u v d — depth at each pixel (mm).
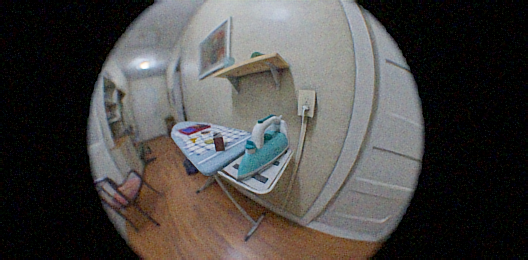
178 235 457
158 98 2644
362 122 249
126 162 606
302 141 449
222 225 664
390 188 201
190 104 1234
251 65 359
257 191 205
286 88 422
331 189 403
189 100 1223
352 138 291
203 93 898
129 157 740
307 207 563
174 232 468
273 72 374
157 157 1634
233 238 555
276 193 714
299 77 367
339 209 482
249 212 819
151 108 2502
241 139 456
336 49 222
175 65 1347
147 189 814
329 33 202
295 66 356
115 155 458
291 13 231
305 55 309
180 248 348
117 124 666
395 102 155
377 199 271
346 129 314
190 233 518
